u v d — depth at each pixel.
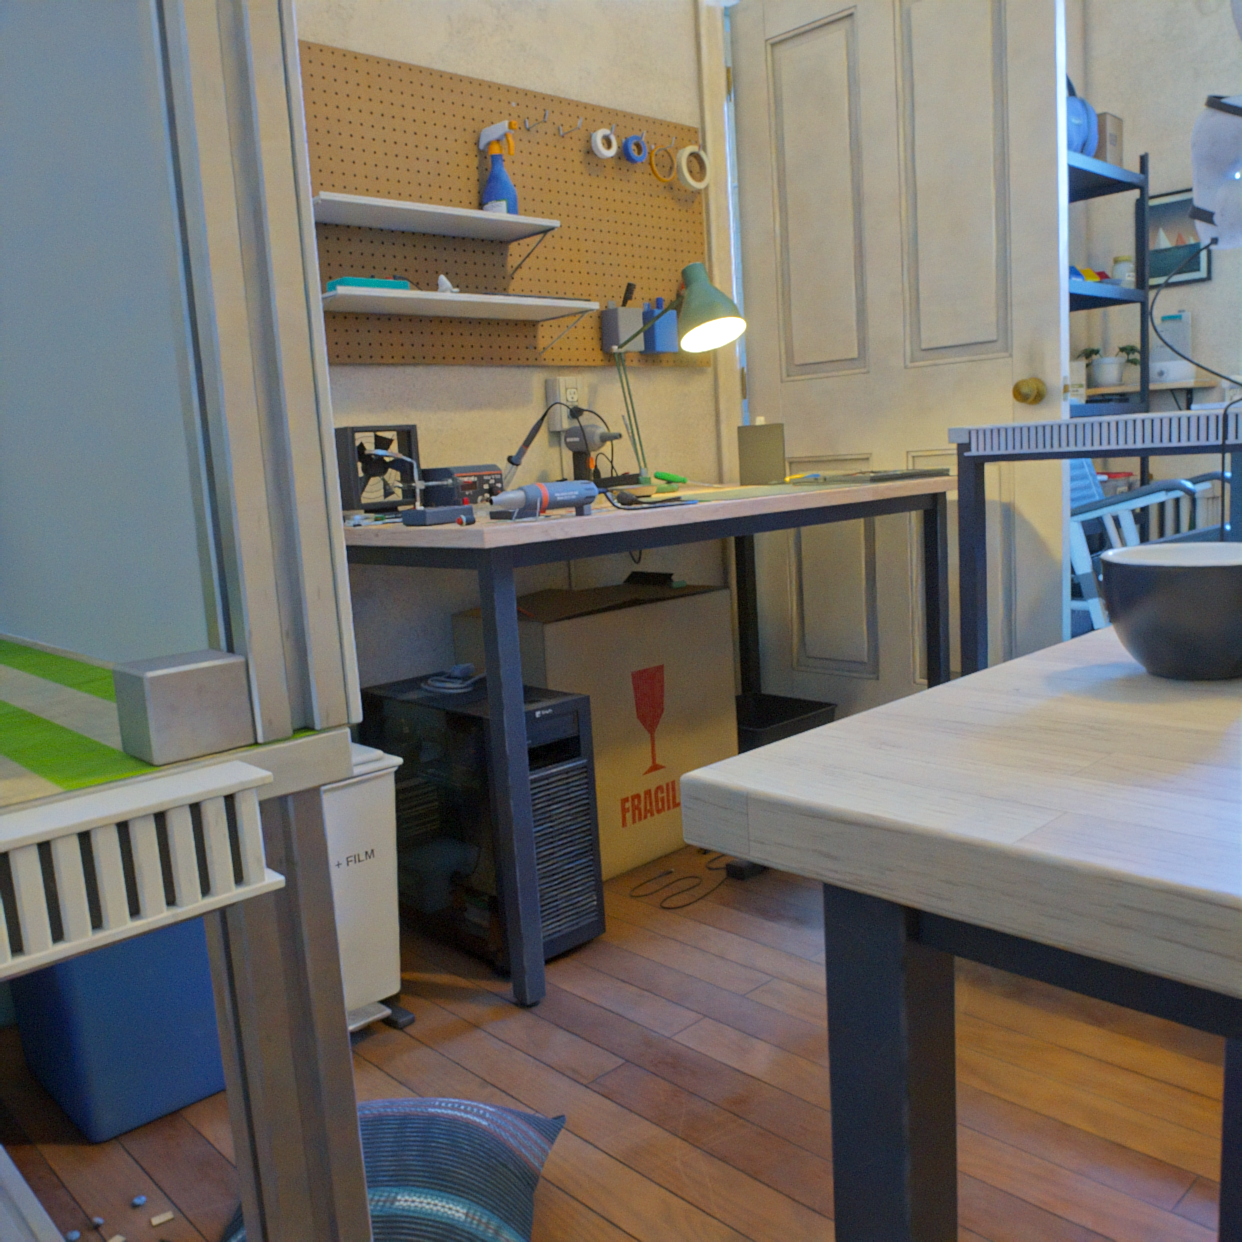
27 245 0.677
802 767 0.456
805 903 2.147
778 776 0.446
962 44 2.511
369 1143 1.213
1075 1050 1.573
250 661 0.433
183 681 0.416
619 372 2.621
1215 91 4.057
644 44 2.755
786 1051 1.623
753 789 0.432
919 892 0.380
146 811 0.377
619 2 2.690
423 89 2.309
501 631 1.705
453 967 1.966
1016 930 0.355
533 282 2.539
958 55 2.521
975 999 1.736
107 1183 1.404
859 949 0.453
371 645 2.336
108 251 0.583
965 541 1.854
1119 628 0.578
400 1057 1.673
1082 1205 1.254
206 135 0.406
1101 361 4.307
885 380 2.776
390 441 2.148
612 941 2.032
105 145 0.566
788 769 0.455
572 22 2.595
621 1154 1.405
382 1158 1.184
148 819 0.379
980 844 0.361
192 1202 1.358
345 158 2.198
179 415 0.545
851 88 2.734
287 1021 0.463
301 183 0.433
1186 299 4.241
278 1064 0.461
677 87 2.843
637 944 2.013
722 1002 1.781
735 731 2.584
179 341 0.437
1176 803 0.384
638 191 2.744
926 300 2.671
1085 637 0.700
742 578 2.995
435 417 2.409
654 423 2.864
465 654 2.349
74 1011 1.449
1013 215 2.482
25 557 0.774
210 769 0.417
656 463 2.878
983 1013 1.692
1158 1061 1.530
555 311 2.418
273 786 0.442
